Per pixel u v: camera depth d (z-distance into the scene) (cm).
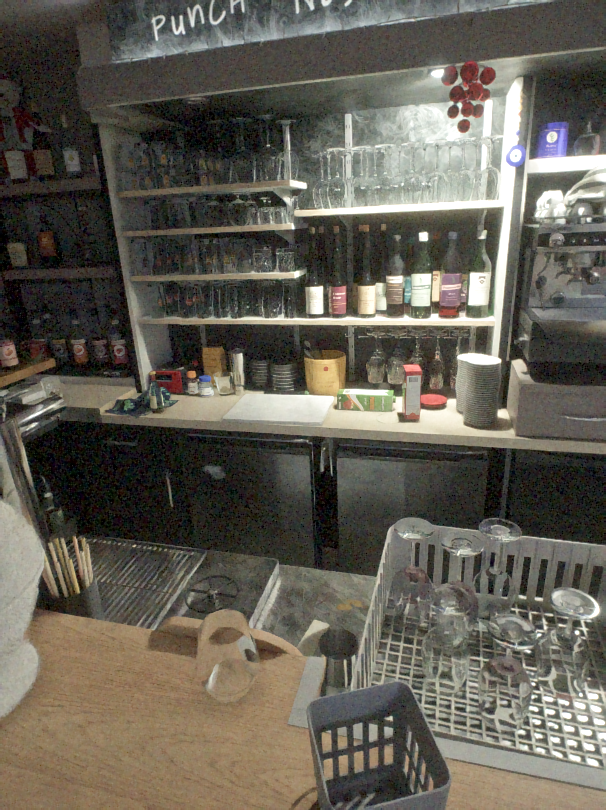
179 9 155.9
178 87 157.1
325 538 225.4
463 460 180.8
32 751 59.9
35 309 245.1
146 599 106.0
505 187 173.9
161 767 57.5
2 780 56.8
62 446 229.2
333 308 201.9
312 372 216.1
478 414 178.3
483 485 182.3
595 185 155.5
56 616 81.1
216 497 214.7
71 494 238.5
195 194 212.7
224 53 150.5
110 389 234.6
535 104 181.8
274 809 52.9
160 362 245.9
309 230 196.5
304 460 197.4
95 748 60.0
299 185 200.1
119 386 238.5
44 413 85.4
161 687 67.7
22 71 224.6
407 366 187.2
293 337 236.9
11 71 225.8
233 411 203.4
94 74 162.1
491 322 187.5
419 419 190.5
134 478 222.8
